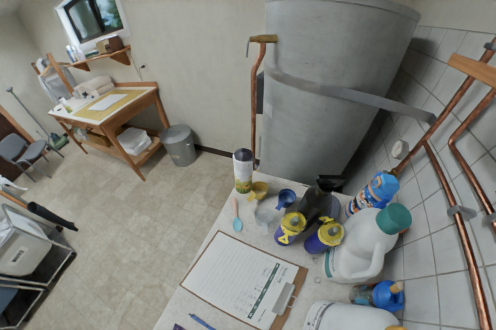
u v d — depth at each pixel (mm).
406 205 428
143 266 1195
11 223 690
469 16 205
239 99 1365
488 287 125
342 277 339
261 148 1036
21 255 735
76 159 2187
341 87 461
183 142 1693
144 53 1282
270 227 552
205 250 503
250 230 549
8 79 1463
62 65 1712
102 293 1002
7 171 1775
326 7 309
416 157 434
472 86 230
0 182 1387
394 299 254
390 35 311
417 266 292
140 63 1388
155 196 1689
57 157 2268
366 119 564
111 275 1117
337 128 586
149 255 1265
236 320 359
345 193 1069
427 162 377
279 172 926
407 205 423
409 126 501
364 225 319
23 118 1855
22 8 1104
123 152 1455
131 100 1367
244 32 923
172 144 1635
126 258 1233
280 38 462
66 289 973
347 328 191
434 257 256
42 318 763
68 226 1276
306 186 652
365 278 293
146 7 925
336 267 359
